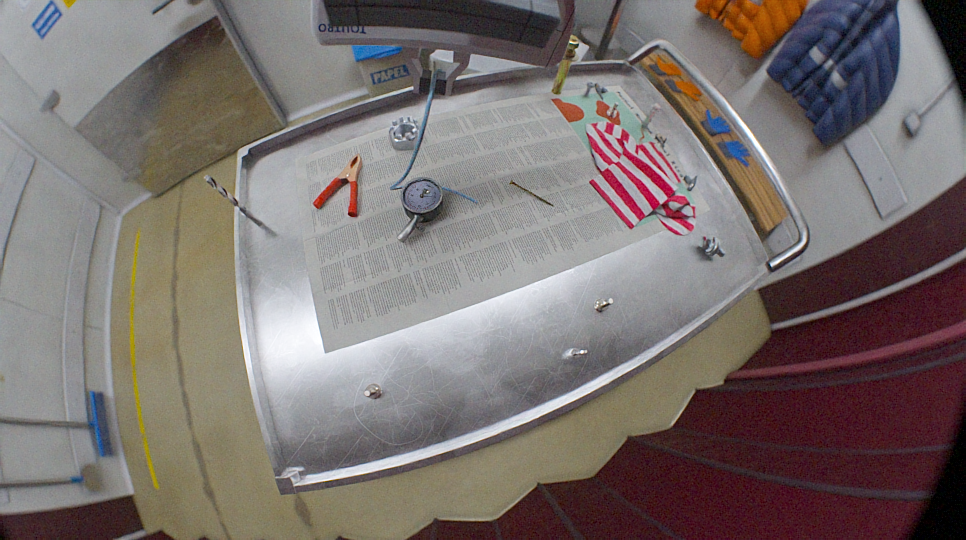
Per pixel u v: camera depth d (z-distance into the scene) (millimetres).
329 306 353
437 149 435
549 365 329
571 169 424
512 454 1013
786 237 956
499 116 461
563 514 672
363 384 322
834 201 631
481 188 410
